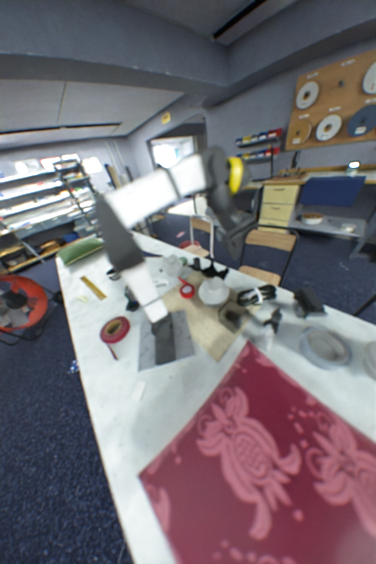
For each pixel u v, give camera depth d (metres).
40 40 0.713
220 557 0.164
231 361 0.425
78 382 1.154
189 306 0.615
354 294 1.319
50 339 1.552
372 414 0.289
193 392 0.383
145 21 0.968
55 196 3.399
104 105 2.182
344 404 0.311
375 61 1.104
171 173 0.234
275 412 0.263
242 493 0.198
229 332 0.494
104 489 0.706
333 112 1.449
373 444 0.227
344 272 1.546
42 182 3.272
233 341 0.468
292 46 1.184
